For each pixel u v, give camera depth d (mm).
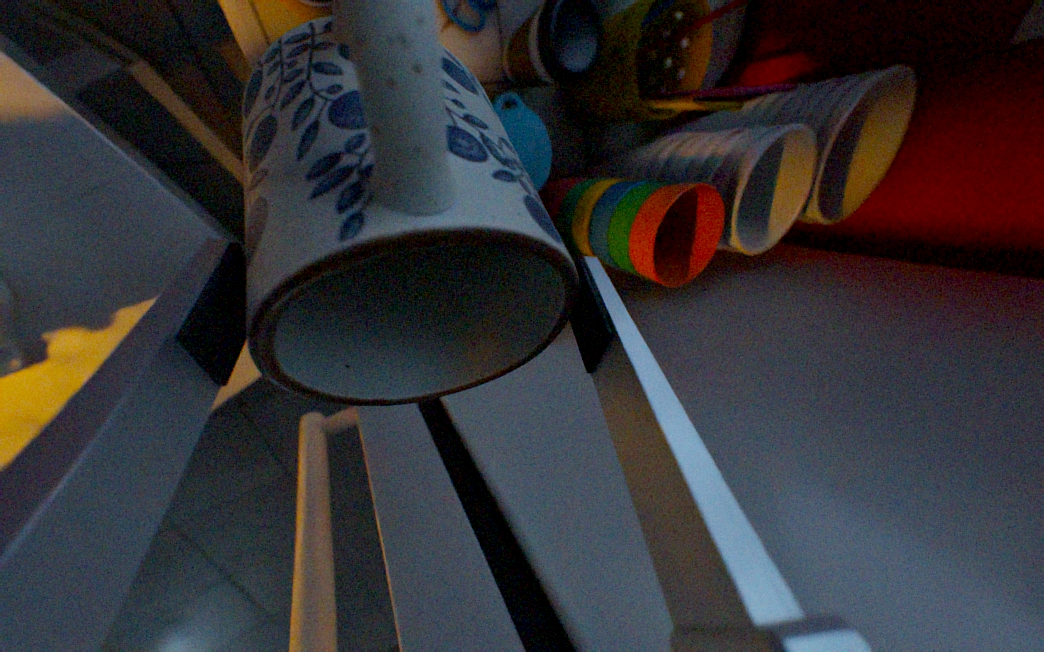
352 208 65
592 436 234
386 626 1972
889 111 374
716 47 461
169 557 1270
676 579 71
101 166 314
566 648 160
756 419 228
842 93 331
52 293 331
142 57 717
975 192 365
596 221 322
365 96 52
